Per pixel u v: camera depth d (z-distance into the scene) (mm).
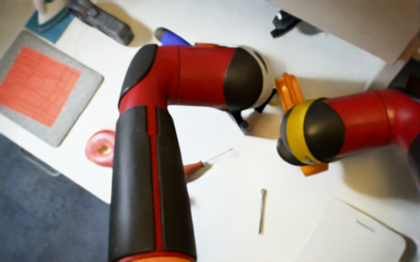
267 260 915
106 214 1721
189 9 1058
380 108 617
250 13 1039
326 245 892
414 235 897
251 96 613
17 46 1068
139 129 512
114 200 480
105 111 1022
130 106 539
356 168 937
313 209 928
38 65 1051
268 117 980
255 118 983
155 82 561
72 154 1008
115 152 517
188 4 1061
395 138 624
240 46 624
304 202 933
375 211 914
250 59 610
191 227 477
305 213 928
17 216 1755
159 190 472
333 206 907
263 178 952
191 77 592
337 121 614
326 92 980
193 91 600
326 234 897
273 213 934
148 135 507
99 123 1018
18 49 1067
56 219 1737
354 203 922
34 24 1084
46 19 1057
